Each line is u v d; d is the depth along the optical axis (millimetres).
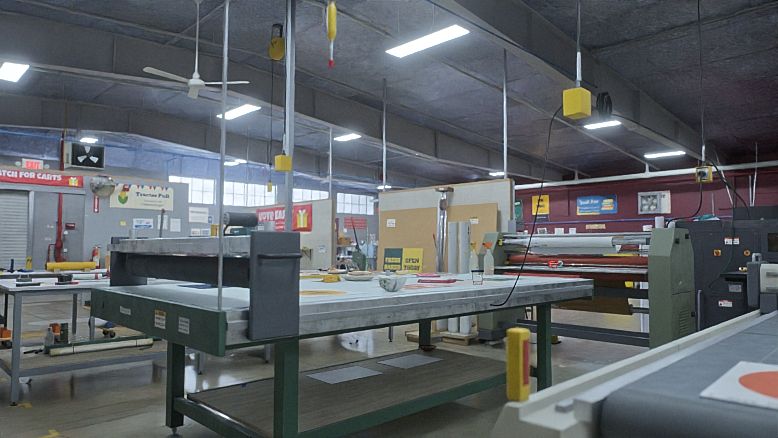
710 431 958
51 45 7251
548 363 3895
